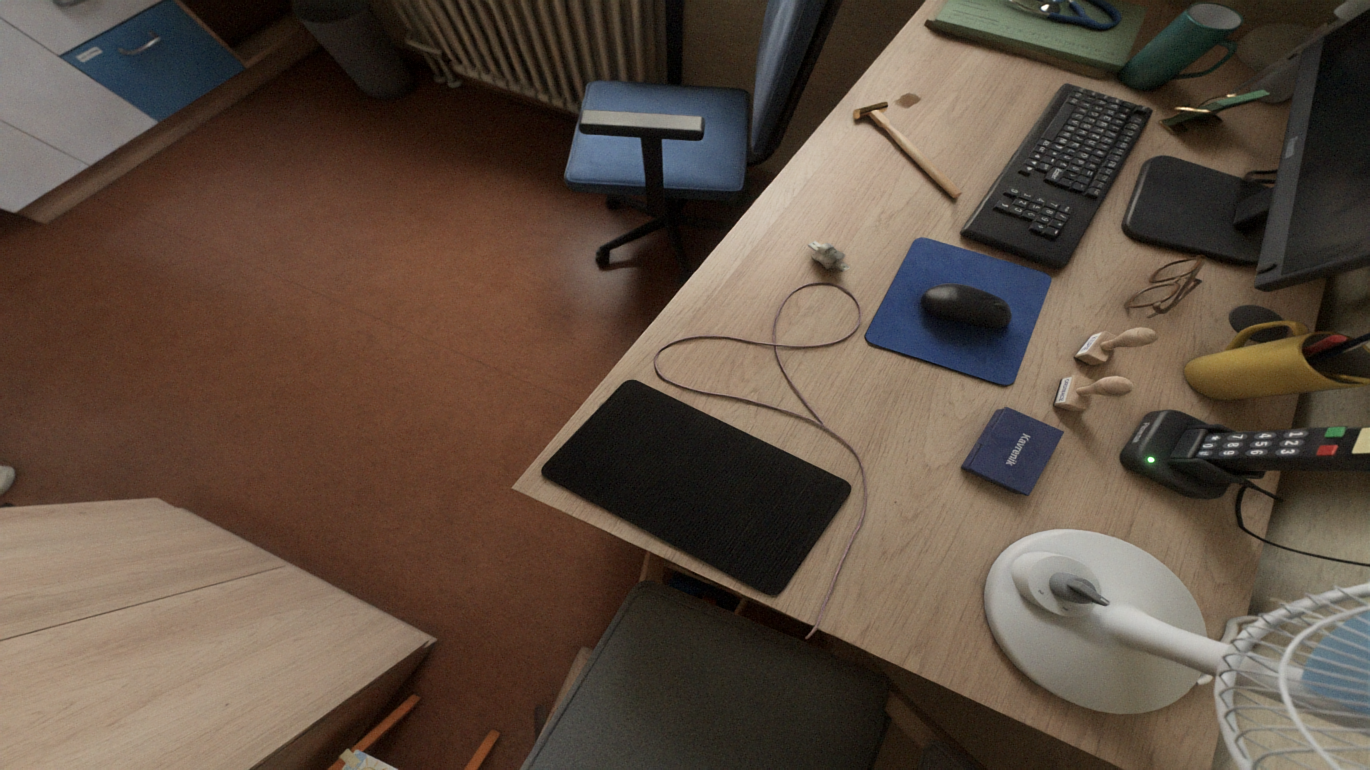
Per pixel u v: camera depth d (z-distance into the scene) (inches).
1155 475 16.58
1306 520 16.74
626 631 24.06
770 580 15.51
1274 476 17.31
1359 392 17.82
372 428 46.27
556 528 43.24
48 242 53.24
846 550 15.91
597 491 16.43
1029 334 19.08
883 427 17.65
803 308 19.46
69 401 46.55
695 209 57.10
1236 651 10.50
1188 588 15.83
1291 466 13.71
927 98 24.18
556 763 21.97
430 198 56.77
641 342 18.71
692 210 57.03
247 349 49.02
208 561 34.74
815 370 18.44
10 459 44.37
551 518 43.56
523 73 50.60
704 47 44.19
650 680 23.15
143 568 31.09
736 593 34.33
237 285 51.78
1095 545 15.57
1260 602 16.39
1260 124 24.05
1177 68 23.27
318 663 29.36
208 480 44.09
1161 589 14.91
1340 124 16.52
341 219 55.34
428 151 59.48
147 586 29.64
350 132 60.34
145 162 57.77
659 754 22.23
